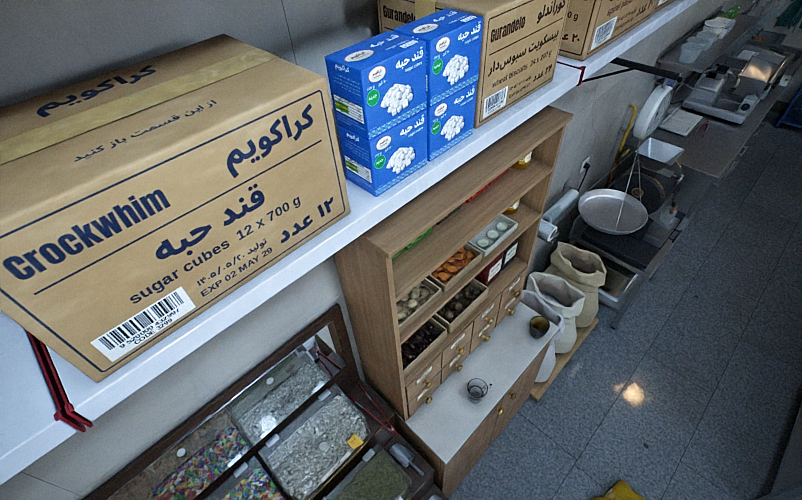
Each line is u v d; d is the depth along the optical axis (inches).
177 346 18.96
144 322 17.61
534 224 64.91
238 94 17.70
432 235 48.26
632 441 93.41
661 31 91.81
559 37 32.20
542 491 87.34
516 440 94.68
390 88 21.65
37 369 18.06
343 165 27.82
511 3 25.87
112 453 37.69
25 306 13.96
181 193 16.05
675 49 103.16
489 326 72.43
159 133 15.70
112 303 16.15
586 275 95.77
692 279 124.35
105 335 16.59
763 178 155.79
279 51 30.37
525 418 98.03
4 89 20.91
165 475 43.28
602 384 102.95
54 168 14.31
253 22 28.04
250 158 17.56
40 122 16.75
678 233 100.02
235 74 19.14
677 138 114.99
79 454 35.13
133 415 37.28
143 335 17.90
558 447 93.23
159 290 17.38
